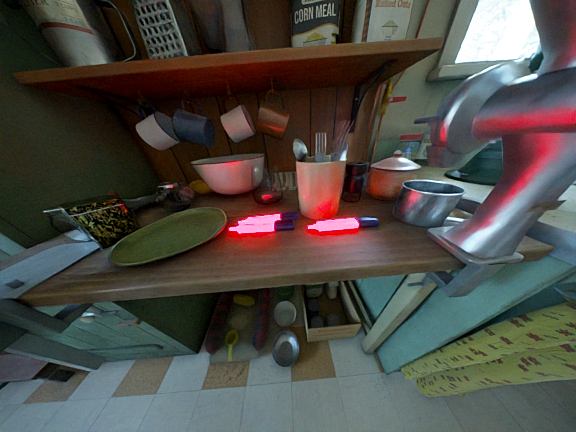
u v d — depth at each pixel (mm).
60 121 357
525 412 523
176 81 346
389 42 289
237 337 755
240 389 639
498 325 282
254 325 822
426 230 241
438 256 191
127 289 185
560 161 117
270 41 420
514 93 132
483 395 567
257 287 197
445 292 220
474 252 175
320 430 531
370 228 259
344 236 245
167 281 189
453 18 405
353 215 305
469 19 405
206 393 635
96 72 291
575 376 226
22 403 643
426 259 188
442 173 463
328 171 239
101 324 506
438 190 264
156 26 298
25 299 185
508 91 136
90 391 664
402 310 428
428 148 213
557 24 105
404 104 524
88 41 299
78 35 289
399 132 576
